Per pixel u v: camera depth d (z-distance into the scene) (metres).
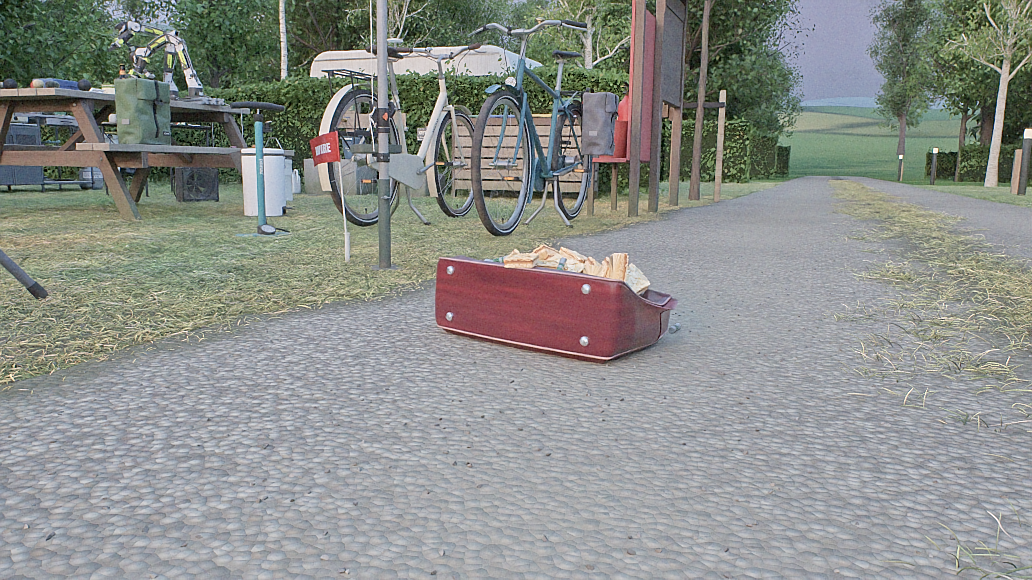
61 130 11.249
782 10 31.272
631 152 5.407
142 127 4.459
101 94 4.585
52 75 16.206
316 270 2.495
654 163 6.023
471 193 5.352
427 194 8.389
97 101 4.740
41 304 1.906
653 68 5.914
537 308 1.439
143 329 1.640
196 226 4.157
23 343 1.467
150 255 2.791
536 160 4.385
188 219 4.616
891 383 1.292
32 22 14.976
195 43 22.419
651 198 6.071
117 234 3.650
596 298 1.363
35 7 16.308
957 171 29.669
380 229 2.614
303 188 9.638
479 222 4.823
